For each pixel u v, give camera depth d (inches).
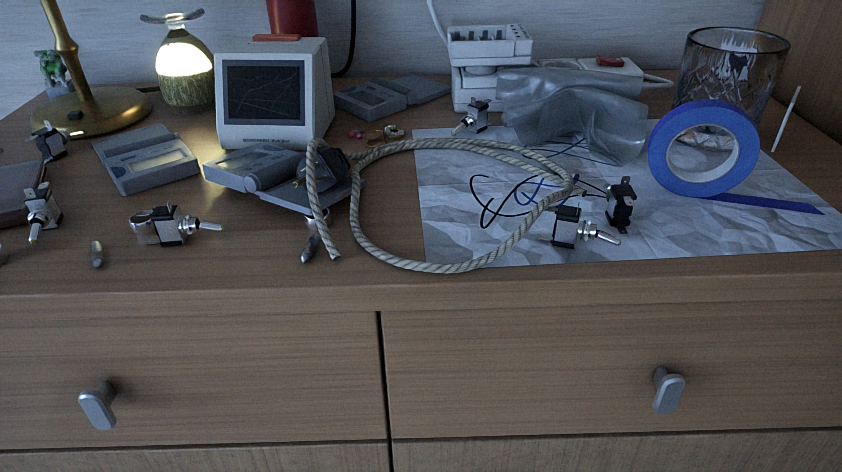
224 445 19.63
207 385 17.47
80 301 14.96
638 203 17.85
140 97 24.84
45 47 27.68
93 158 21.38
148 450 19.55
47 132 20.75
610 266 15.28
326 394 17.83
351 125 23.39
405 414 18.52
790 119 22.93
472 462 20.29
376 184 19.26
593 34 27.77
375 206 18.09
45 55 25.54
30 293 14.87
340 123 23.58
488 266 15.36
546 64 24.52
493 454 20.01
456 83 23.35
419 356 16.84
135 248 16.46
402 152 21.23
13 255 16.30
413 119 23.76
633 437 19.57
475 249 16.01
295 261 15.77
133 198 18.84
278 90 20.71
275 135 21.08
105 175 20.23
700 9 27.14
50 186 19.65
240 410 18.25
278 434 19.07
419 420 18.73
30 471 20.14
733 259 15.41
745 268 15.08
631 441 19.67
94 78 28.66
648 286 14.99
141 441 19.17
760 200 17.80
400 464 20.28
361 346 16.53
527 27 27.51
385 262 15.64
